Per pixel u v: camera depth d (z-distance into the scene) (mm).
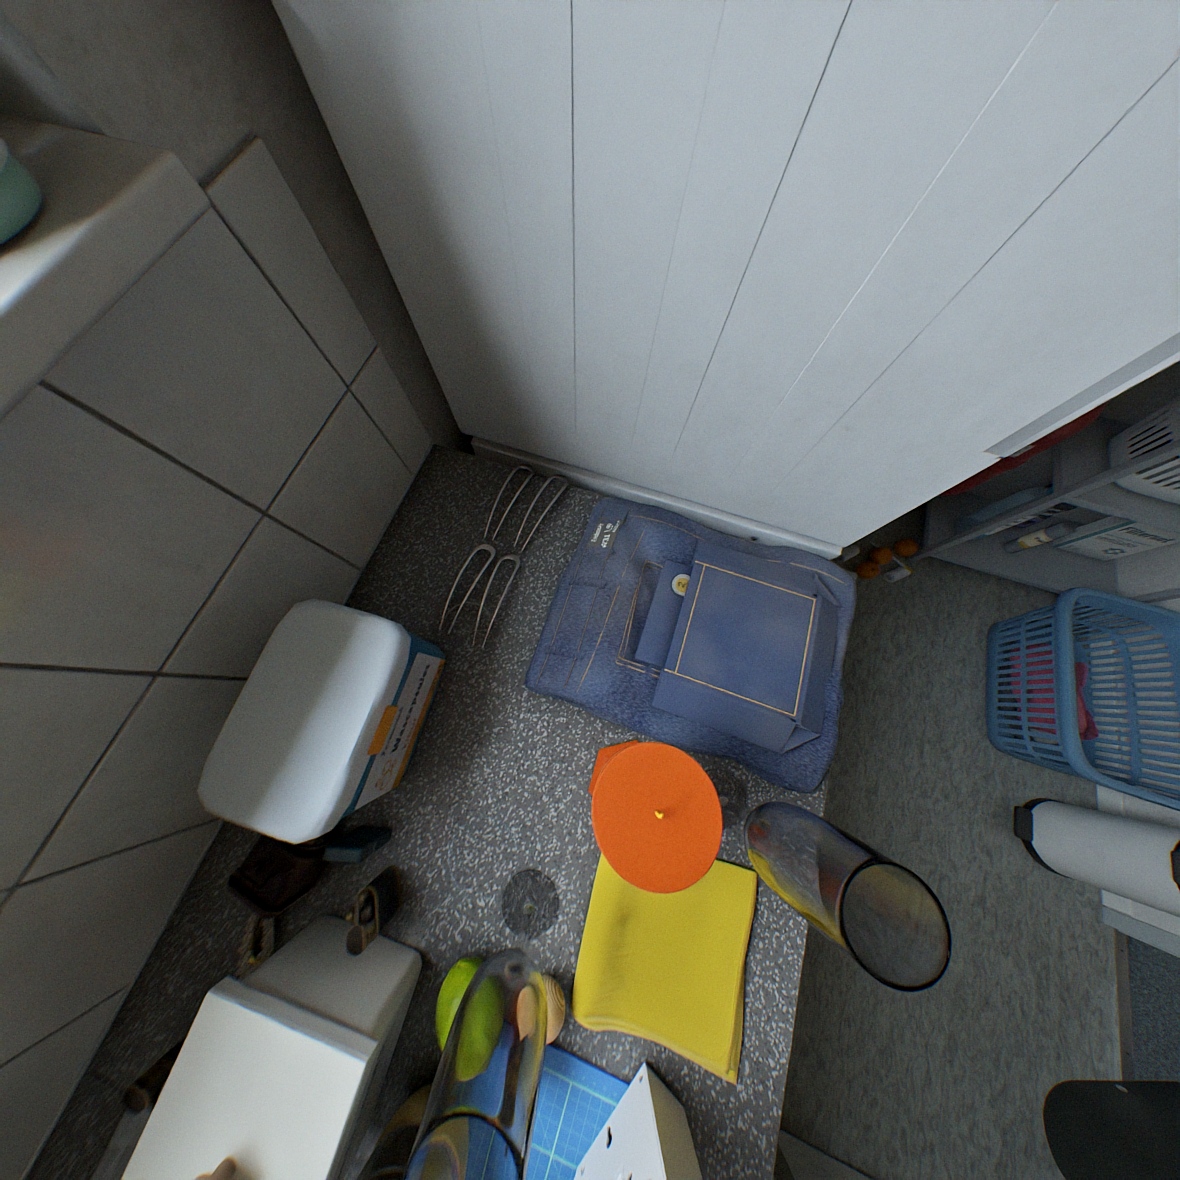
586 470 496
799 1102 959
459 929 345
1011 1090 958
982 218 173
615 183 208
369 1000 278
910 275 200
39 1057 281
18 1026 261
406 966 317
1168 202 153
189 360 232
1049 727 1036
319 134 267
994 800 1155
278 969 279
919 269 197
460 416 464
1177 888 830
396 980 301
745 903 340
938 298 205
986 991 1018
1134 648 1187
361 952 293
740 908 339
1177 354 193
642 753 247
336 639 297
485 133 208
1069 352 207
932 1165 921
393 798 379
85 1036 310
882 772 1184
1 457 178
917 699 1247
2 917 234
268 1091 230
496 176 224
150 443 228
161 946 346
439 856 363
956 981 1026
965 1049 984
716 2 147
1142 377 206
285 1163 220
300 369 301
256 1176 219
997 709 1191
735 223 205
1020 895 1081
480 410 439
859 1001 1017
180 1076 233
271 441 297
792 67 154
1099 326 193
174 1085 232
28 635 205
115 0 171
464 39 179
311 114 258
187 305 223
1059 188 159
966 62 140
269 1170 220
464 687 411
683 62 163
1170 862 845
